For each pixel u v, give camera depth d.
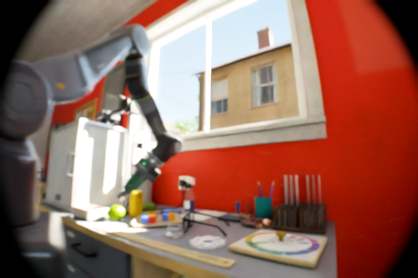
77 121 0.908
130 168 1.004
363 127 0.734
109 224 0.681
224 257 0.415
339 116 0.790
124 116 1.674
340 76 0.806
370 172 0.699
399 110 0.664
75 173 0.847
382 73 0.712
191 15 1.496
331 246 0.454
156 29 1.644
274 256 0.385
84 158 0.897
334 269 0.328
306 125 0.848
